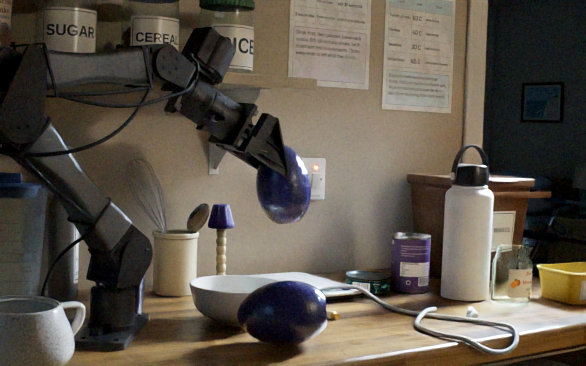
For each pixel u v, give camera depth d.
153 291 1.532
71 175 1.124
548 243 6.860
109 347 1.132
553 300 1.599
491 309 1.499
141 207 1.554
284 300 1.162
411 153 1.953
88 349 1.131
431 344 1.233
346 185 1.858
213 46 1.306
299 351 1.169
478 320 1.376
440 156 2.003
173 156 1.629
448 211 1.583
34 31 1.466
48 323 0.978
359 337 1.263
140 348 1.150
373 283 1.591
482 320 1.373
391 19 1.894
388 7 1.887
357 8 1.840
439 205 1.785
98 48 1.532
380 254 1.923
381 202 1.915
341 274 1.826
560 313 1.479
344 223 1.862
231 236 1.710
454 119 2.020
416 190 1.849
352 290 1.543
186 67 1.254
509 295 1.522
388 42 1.893
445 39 1.985
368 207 1.895
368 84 1.870
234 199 1.708
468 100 2.022
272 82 1.481
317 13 1.785
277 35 1.737
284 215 1.369
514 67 7.586
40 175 1.084
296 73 1.766
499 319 1.417
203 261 1.679
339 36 1.819
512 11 7.599
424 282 1.630
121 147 1.570
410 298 1.581
